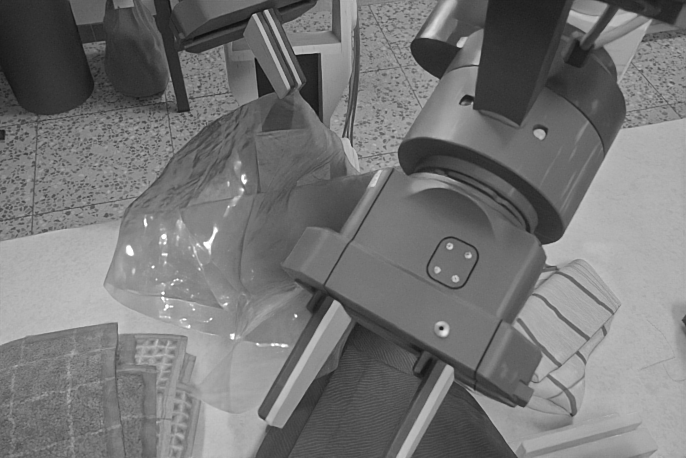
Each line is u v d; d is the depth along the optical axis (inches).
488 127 10.73
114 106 81.86
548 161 10.68
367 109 82.13
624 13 11.49
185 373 19.62
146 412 17.84
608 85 11.21
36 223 69.46
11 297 21.61
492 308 10.40
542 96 10.82
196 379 19.81
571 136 10.87
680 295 22.02
